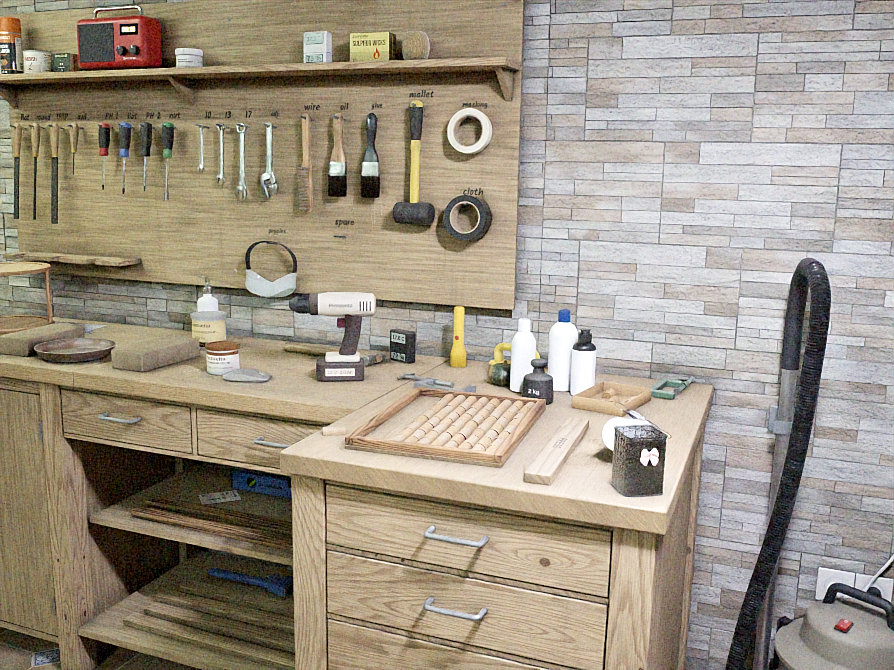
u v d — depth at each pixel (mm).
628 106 2126
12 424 2294
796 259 2041
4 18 2625
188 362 2278
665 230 2138
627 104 2126
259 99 2455
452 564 1515
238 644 2242
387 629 1590
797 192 2015
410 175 2277
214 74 2385
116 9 2512
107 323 2802
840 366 2042
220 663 2186
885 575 2080
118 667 2417
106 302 2834
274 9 2391
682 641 2200
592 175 2186
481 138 2181
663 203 2134
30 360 2264
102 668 2408
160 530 2263
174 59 2538
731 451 2171
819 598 2137
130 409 2131
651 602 1390
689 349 2167
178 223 2628
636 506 1359
